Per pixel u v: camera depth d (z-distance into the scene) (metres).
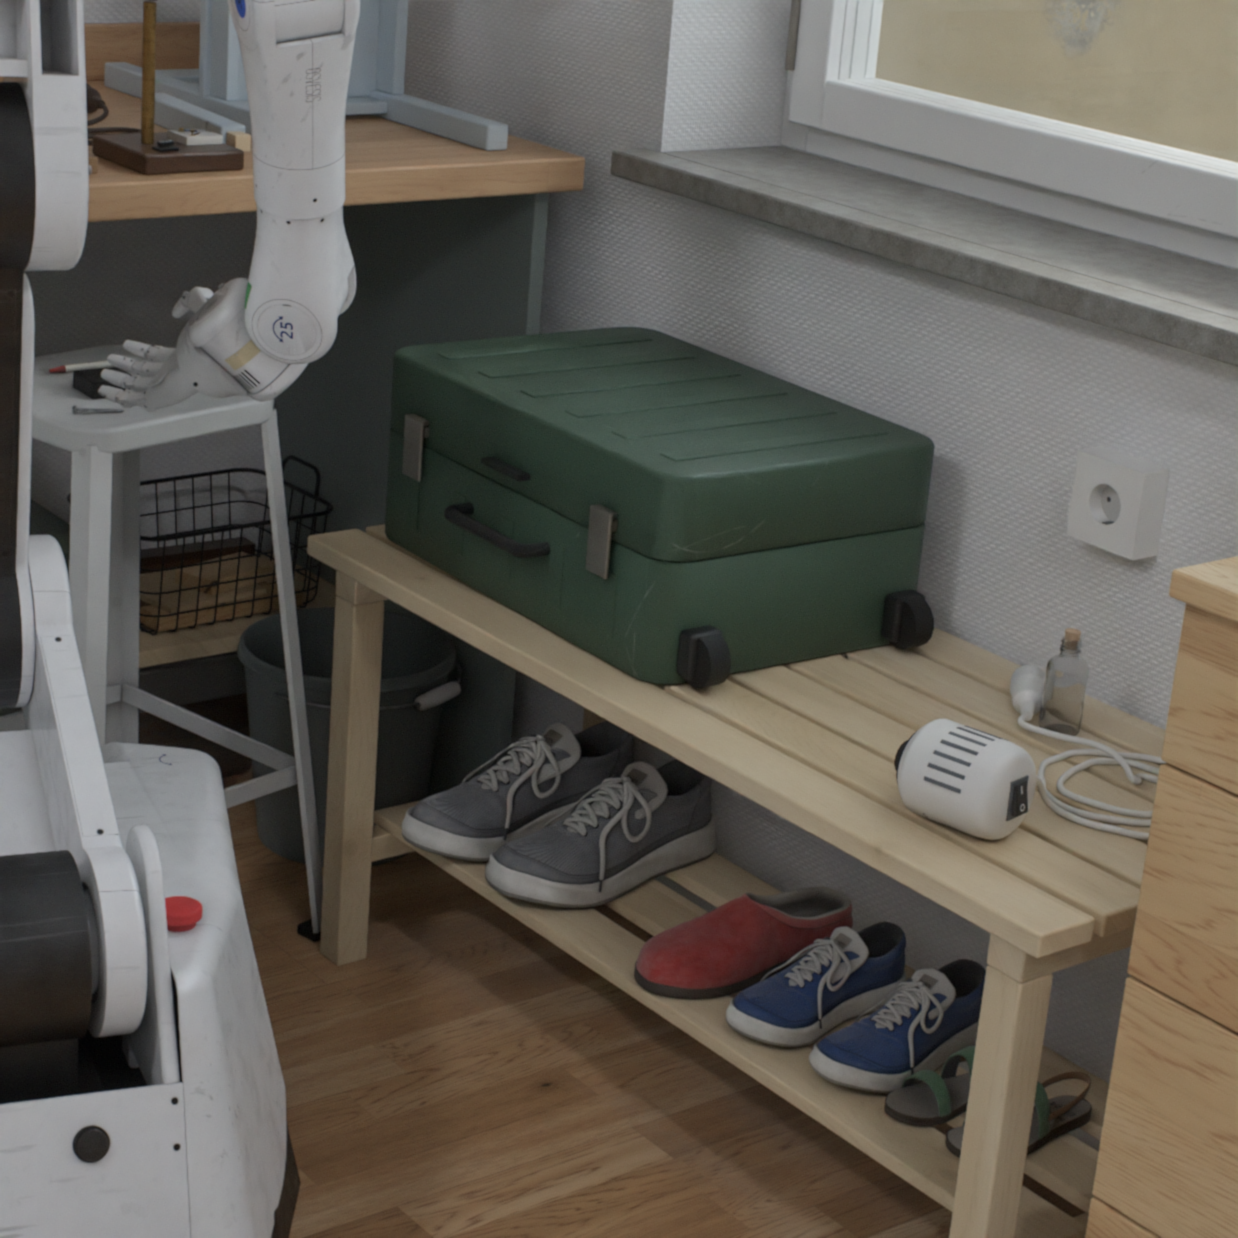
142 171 2.750
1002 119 2.823
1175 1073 2.032
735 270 2.945
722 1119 2.754
